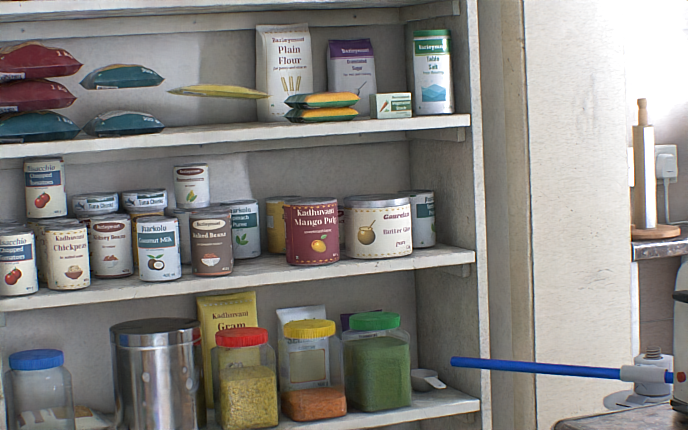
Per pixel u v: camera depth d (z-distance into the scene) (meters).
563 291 2.774
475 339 2.664
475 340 2.664
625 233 2.818
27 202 2.535
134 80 2.388
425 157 2.812
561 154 2.747
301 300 2.827
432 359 2.859
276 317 2.810
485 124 2.889
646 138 2.915
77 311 2.659
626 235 2.819
